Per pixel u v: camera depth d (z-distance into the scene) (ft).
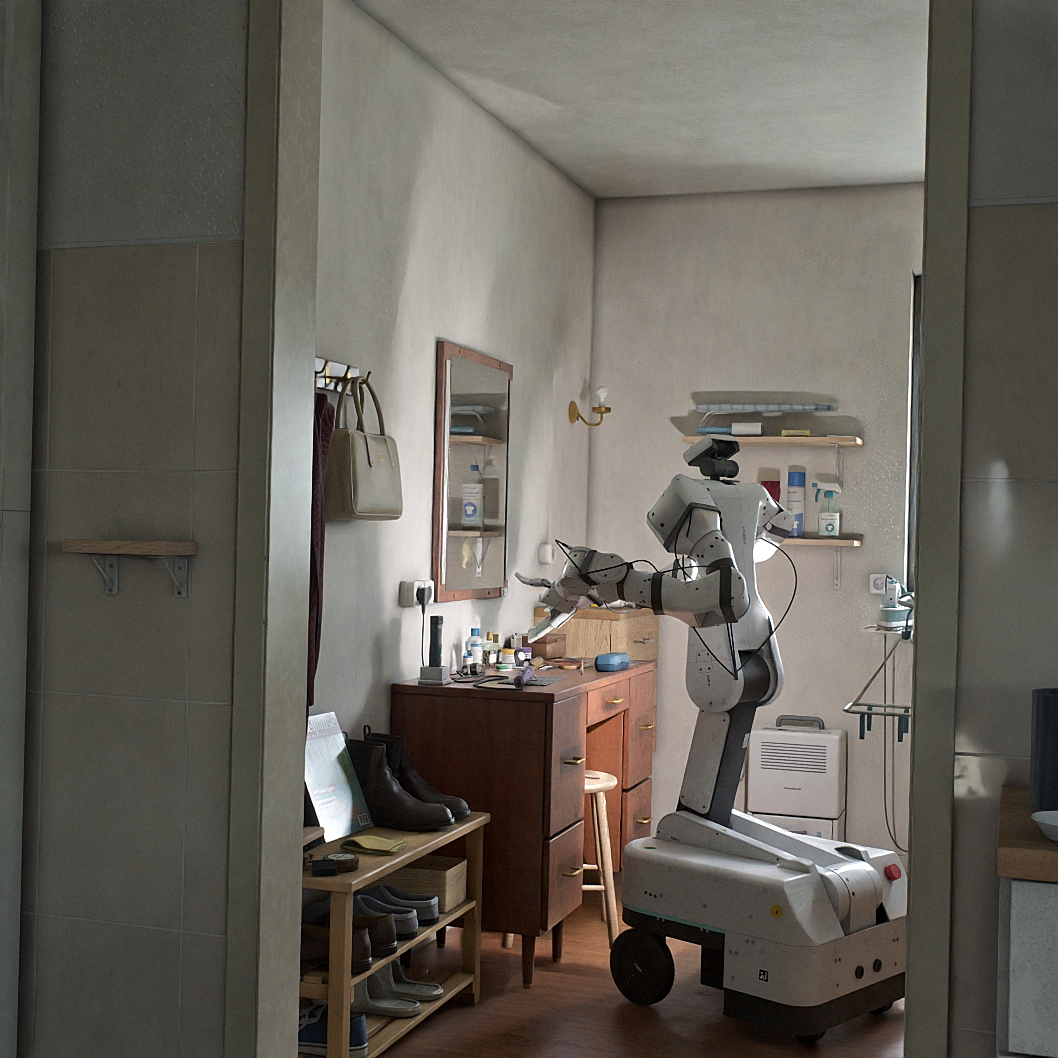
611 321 18.081
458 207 13.814
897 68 12.889
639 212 17.978
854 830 17.104
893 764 16.969
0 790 7.271
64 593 7.429
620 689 14.175
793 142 15.354
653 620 17.535
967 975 6.028
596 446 18.130
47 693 7.457
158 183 7.274
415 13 11.808
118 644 7.326
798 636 17.326
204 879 7.161
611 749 14.565
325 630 11.375
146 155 7.297
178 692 7.215
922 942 6.051
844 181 16.961
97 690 7.363
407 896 11.192
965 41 6.024
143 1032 7.263
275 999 7.200
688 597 11.182
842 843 12.356
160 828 7.242
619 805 14.535
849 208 17.176
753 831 12.323
